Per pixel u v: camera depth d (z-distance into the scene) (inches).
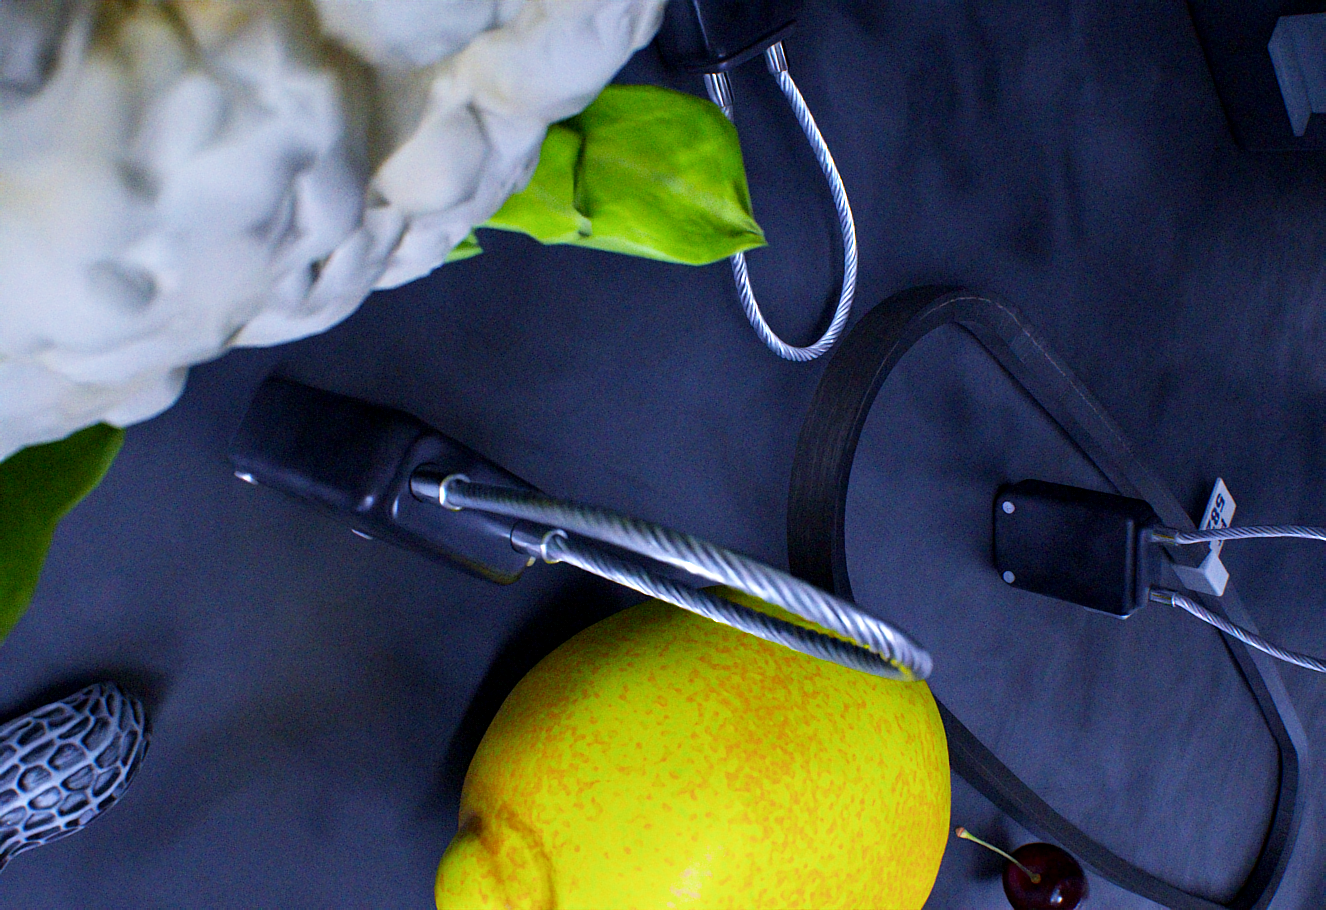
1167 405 15.60
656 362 8.78
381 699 7.54
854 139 10.00
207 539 6.54
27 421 2.85
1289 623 21.24
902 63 10.30
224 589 6.66
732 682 6.82
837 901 6.61
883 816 6.88
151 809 6.56
